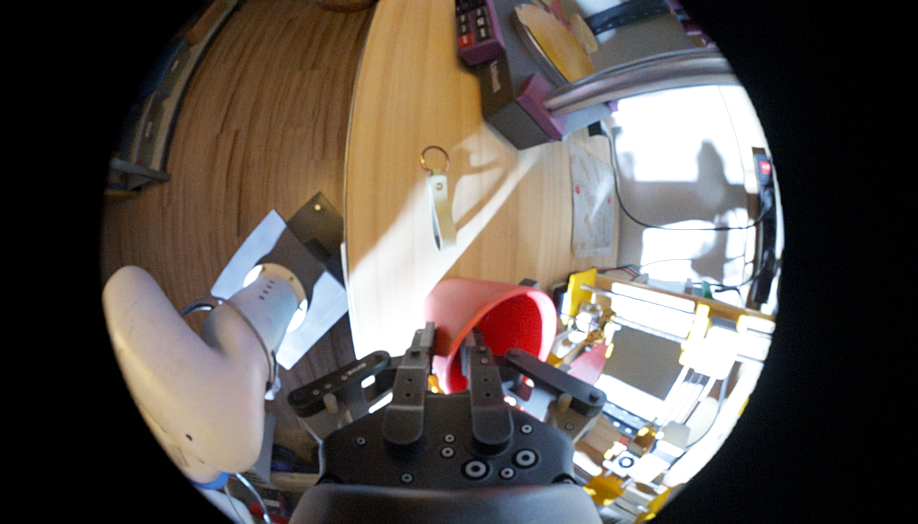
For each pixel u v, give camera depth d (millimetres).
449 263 219
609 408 368
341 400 74
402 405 59
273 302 210
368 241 183
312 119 707
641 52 201
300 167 724
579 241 313
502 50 153
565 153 287
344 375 78
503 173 236
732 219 119
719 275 158
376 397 88
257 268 267
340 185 809
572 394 60
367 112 166
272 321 184
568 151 290
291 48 556
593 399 53
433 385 184
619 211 423
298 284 301
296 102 656
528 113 167
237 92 491
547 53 154
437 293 189
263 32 427
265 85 558
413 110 184
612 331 219
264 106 588
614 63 299
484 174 225
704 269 200
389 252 192
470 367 82
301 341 316
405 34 163
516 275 261
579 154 299
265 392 116
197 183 485
